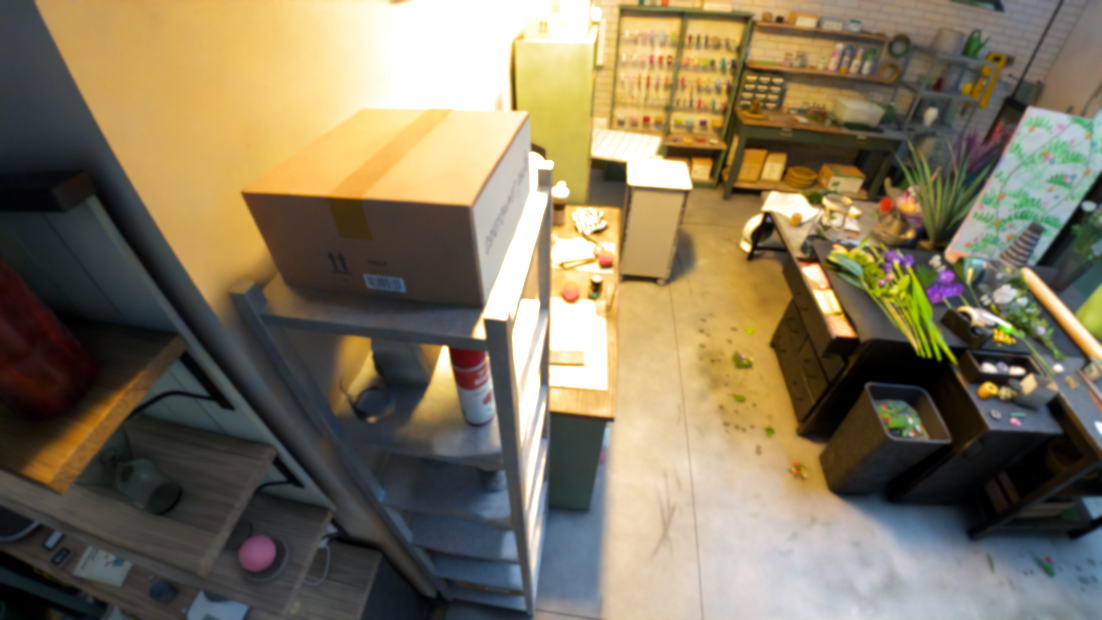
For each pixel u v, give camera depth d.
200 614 1.028
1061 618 1.506
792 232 2.815
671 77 4.221
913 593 1.698
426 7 1.109
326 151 0.604
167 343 0.523
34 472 0.377
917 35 3.522
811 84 4.039
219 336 0.597
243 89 0.559
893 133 3.711
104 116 0.379
